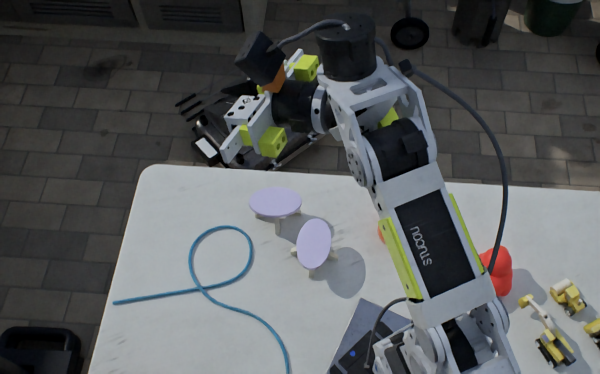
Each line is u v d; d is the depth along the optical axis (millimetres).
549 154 2120
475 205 1181
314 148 2135
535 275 1108
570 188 2051
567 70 2313
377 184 577
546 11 2278
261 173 1219
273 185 1205
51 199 2034
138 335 1054
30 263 1917
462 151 2127
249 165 1931
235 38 2330
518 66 2323
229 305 1080
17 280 1889
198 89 2270
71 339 1710
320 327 1060
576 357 1033
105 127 2183
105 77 2300
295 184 1206
